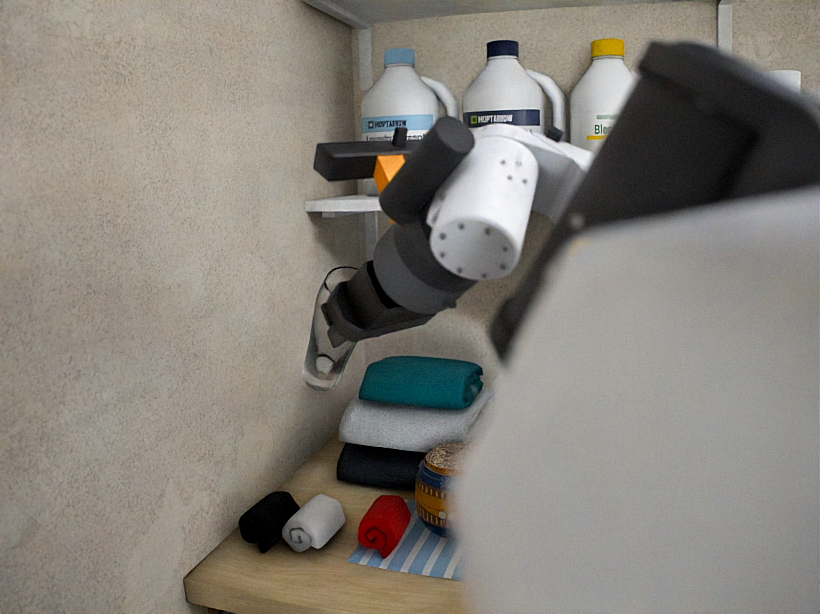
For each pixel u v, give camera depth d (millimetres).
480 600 108
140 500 714
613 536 78
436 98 1129
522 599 86
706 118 213
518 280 1280
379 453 1040
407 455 1028
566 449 100
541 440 108
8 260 538
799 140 183
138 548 709
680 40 234
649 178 228
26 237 557
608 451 90
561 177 520
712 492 68
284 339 1051
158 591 741
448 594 749
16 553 546
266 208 983
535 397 120
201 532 830
